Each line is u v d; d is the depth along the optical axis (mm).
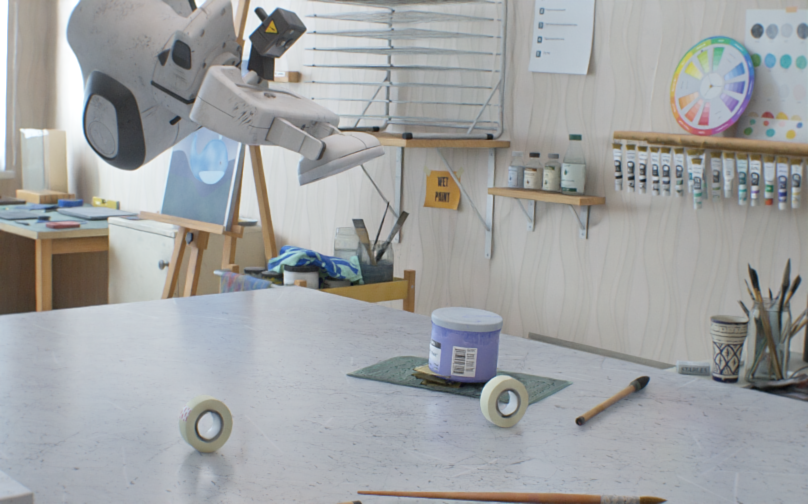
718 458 1265
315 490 1124
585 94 3067
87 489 1091
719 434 1361
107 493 1083
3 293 5495
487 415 1365
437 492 1099
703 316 2830
